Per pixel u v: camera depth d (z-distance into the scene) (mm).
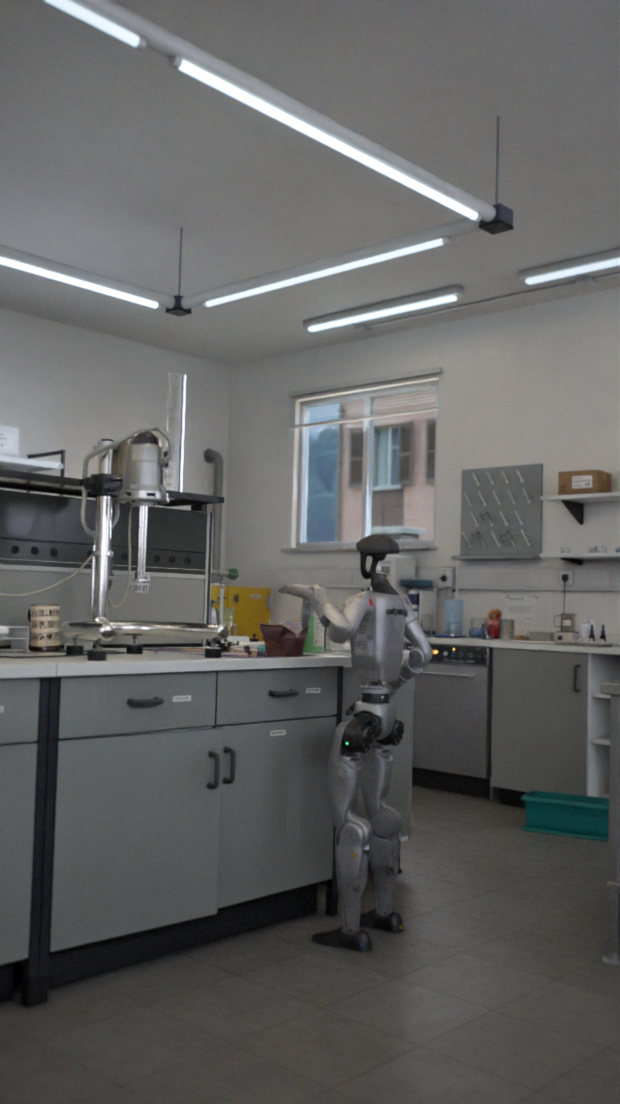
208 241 5593
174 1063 2425
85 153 4530
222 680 3247
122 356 7727
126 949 3048
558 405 6426
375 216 5167
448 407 6997
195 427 8239
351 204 5021
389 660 3380
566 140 4275
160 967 3057
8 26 3537
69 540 3692
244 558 8280
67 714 2831
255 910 3432
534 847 4742
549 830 5049
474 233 5363
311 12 3402
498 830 5085
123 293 5103
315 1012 2752
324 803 3584
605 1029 2693
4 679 2692
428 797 5918
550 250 5584
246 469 8324
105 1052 2474
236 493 8388
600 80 3786
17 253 4653
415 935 3422
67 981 2899
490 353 6791
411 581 6784
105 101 4051
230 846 3261
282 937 3363
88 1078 2337
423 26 3466
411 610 3549
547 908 3775
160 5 3387
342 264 4583
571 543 6311
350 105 4028
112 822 2919
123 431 7724
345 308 6783
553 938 3431
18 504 3544
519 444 6601
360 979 3005
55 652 3403
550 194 4834
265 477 8169
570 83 3813
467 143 4328
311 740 3541
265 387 8227
